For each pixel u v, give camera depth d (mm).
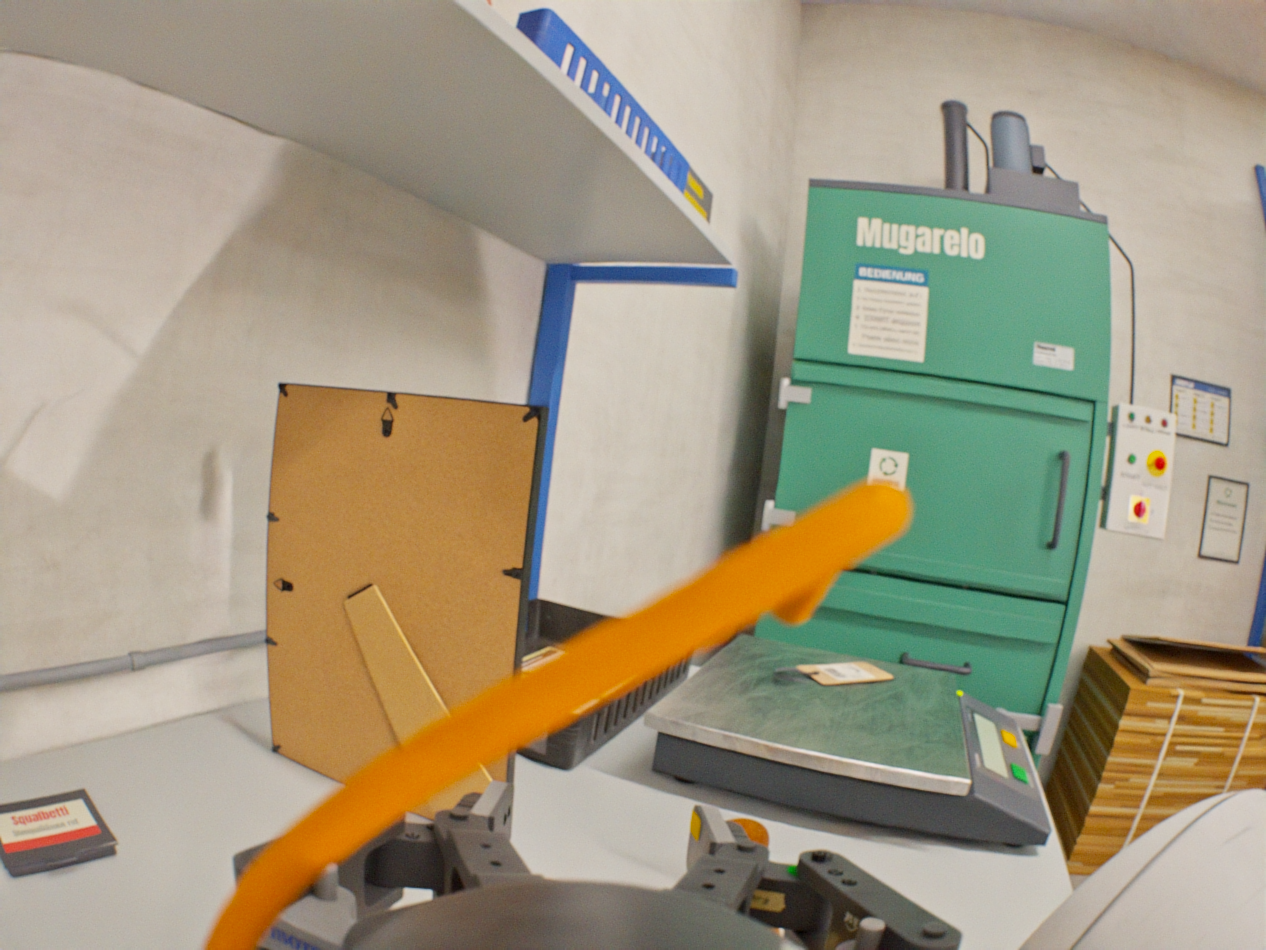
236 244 506
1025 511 1562
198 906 273
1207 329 1818
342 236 629
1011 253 1542
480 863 107
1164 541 1930
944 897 405
